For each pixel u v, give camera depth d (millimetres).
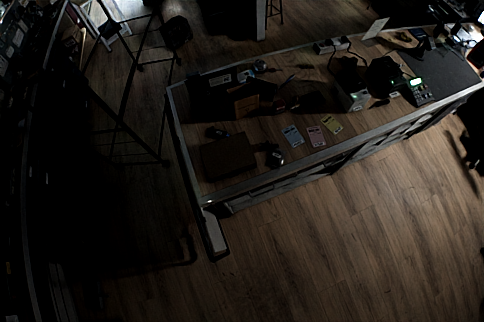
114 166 1789
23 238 842
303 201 1714
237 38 2392
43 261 1336
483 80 1096
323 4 2609
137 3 2951
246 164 898
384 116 1024
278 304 1455
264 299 1476
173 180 1844
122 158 1951
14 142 1057
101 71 2411
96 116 2158
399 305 1341
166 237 1681
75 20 2431
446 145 1778
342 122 1025
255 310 1450
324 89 1098
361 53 1186
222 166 902
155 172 1880
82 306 1481
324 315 1393
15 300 688
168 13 2722
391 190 1682
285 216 1684
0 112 1136
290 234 1634
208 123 1067
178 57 2352
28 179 1035
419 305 1311
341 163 1507
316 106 1064
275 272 1542
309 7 2584
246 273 1554
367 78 1114
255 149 1004
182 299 1504
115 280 1567
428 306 1292
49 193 1197
